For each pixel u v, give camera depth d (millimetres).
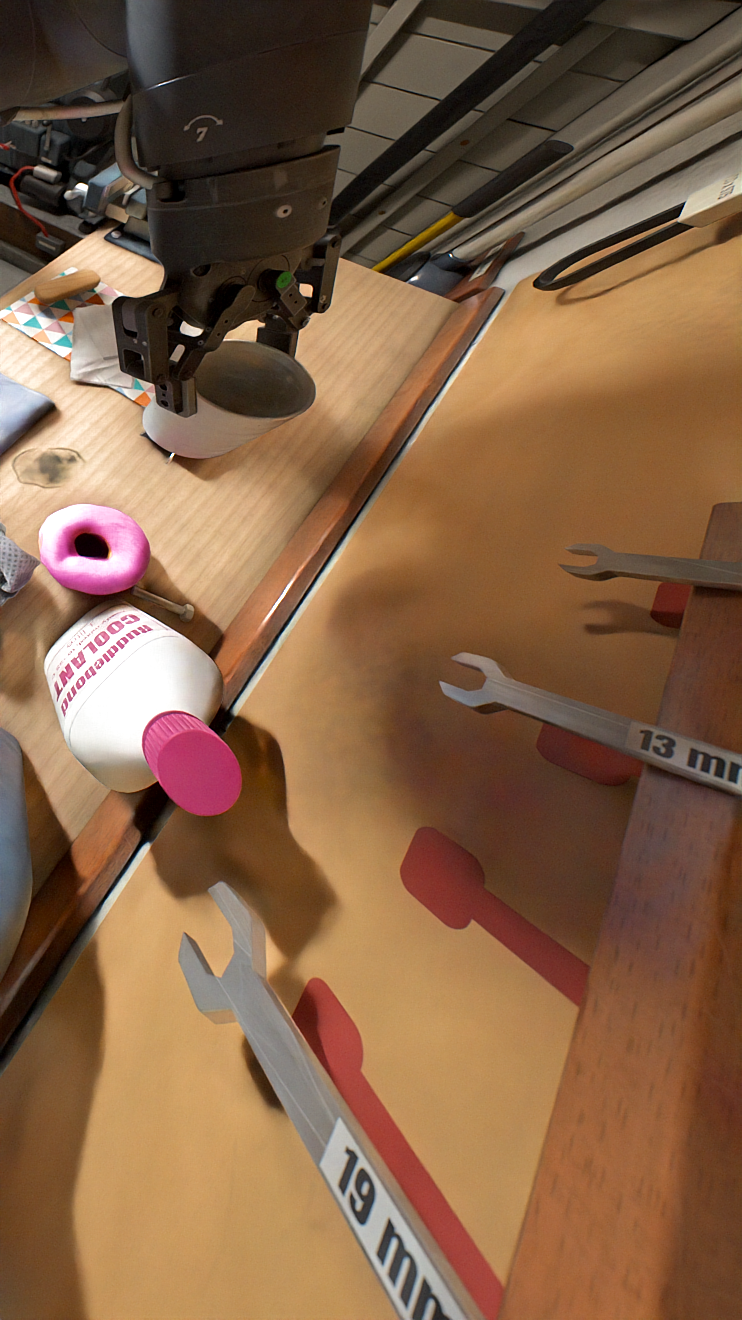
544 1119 124
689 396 261
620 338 342
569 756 178
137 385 569
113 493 501
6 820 267
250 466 517
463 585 276
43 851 354
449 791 199
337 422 545
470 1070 139
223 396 334
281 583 420
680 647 162
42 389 570
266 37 137
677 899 123
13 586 408
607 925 128
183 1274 149
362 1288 124
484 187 610
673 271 356
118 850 320
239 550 469
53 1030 250
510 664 221
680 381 273
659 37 887
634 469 251
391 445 477
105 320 616
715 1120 100
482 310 571
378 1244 110
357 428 540
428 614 278
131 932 261
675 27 831
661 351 302
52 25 188
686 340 294
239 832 259
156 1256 157
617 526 234
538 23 875
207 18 139
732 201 321
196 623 435
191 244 194
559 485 280
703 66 637
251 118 152
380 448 480
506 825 176
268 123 152
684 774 136
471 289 651
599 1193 101
